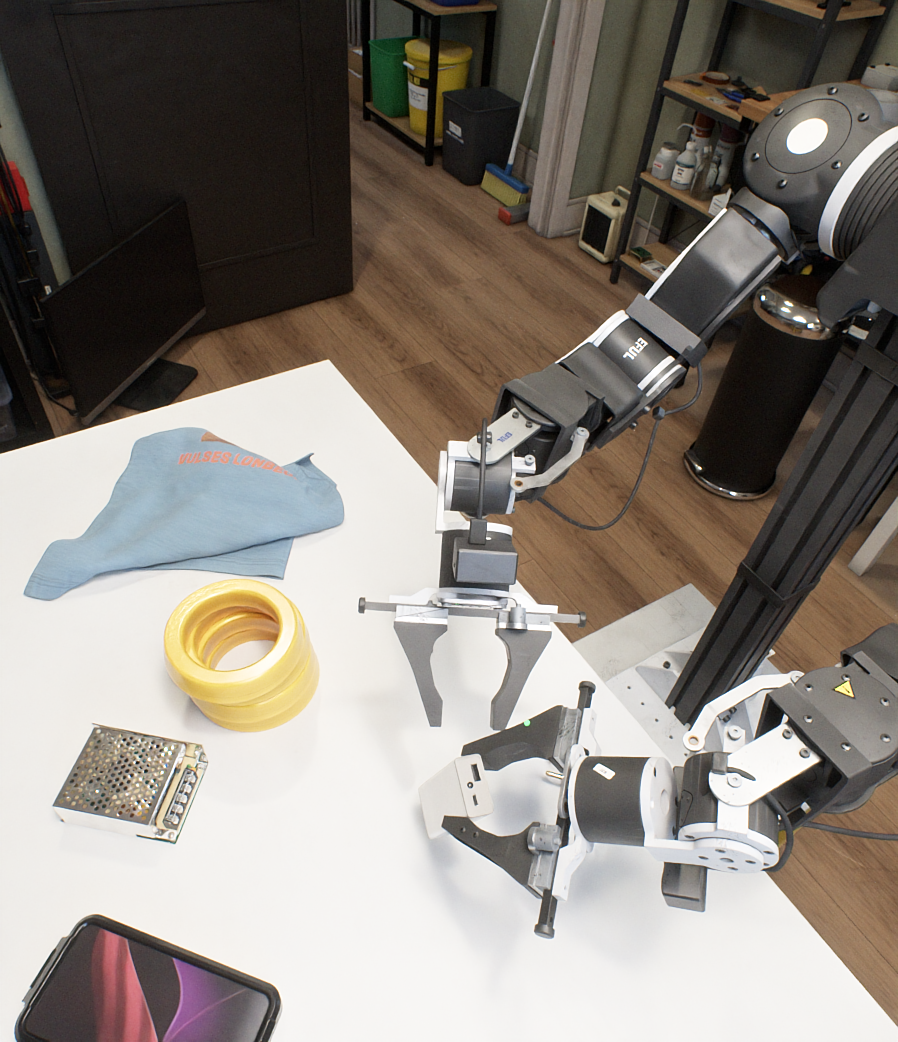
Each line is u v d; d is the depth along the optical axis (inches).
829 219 23.47
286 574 33.67
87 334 74.52
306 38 80.51
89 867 24.73
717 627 36.35
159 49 73.57
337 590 33.25
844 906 53.46
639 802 18.17
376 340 98.27
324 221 96.15
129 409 85.68
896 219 21.60
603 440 26.03
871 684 17.67
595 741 20.88
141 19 71.21
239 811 26.31
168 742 26.38
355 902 24.53
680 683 40.05
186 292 88.72
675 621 46.49
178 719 28.54
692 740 40.54
